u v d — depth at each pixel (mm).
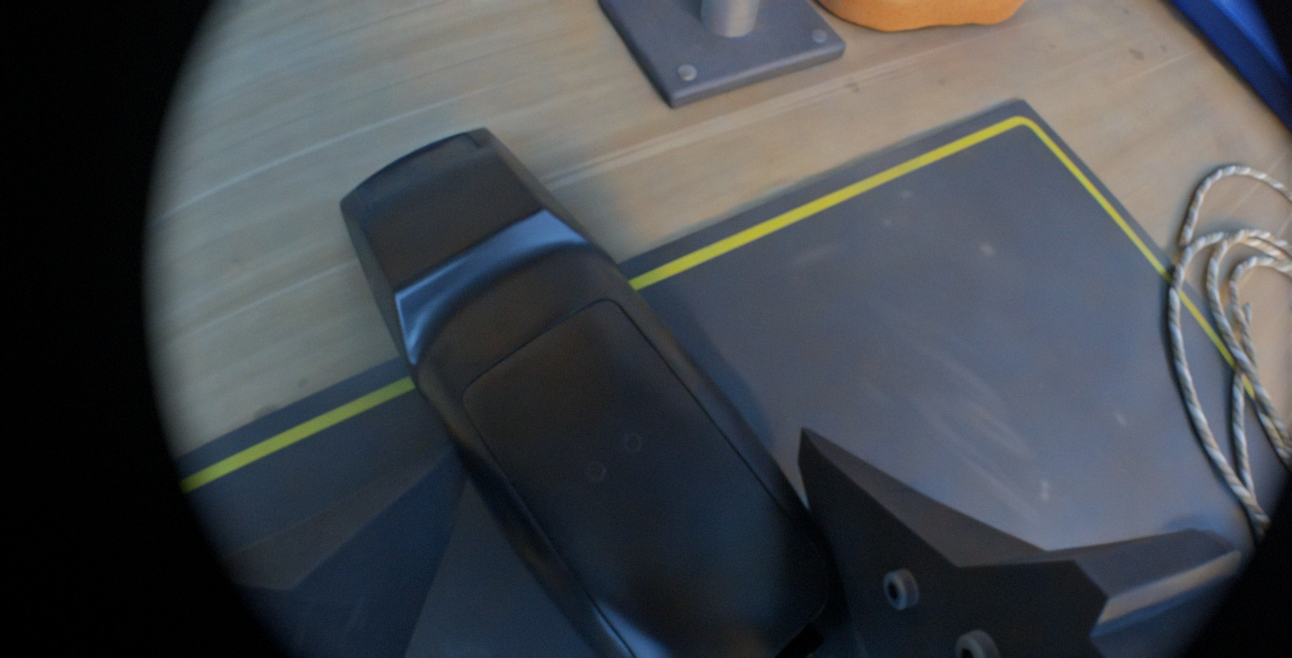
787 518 102
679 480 100
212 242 138
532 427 101
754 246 160
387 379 126
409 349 109
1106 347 160
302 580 57
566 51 192
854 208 172
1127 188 200
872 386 143
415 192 122
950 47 226
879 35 222
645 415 105
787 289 154
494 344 109
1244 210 208
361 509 76
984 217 178
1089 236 181
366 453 117
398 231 115
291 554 61
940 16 216
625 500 97
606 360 109
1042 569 56
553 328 112
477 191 123
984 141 196
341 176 154
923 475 134
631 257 155
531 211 121
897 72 211
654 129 179
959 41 229
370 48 182
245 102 163
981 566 65
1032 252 174
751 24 196
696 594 91
